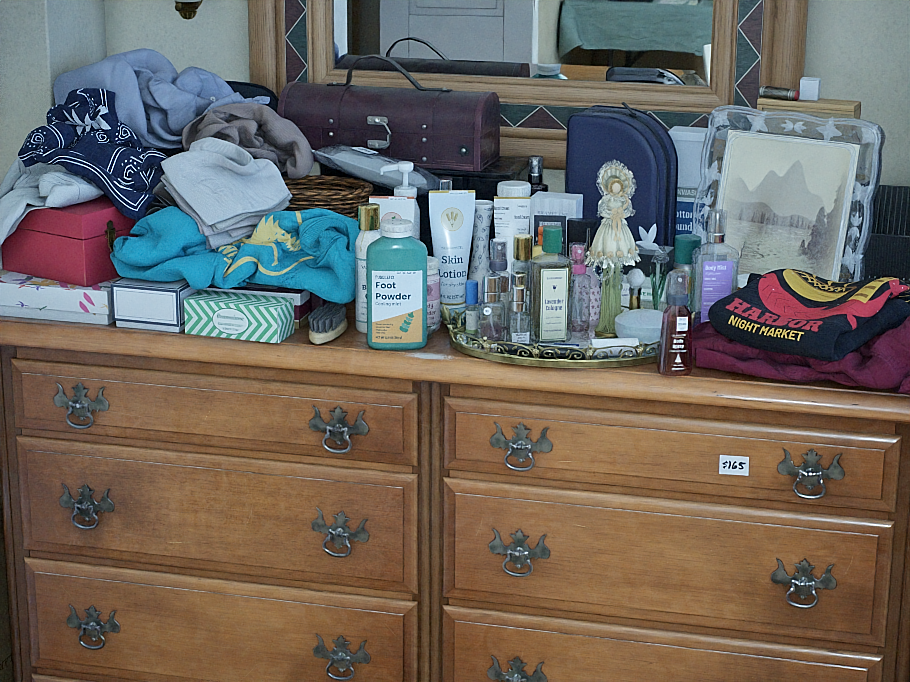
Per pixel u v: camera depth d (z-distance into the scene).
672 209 2.800
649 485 2.510
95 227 2.650
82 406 2.675
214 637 2.742
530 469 2.532
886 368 2.362
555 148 2.926
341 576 2.664
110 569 2.759
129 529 2.726
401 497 2.603
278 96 3.020
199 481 2.675
